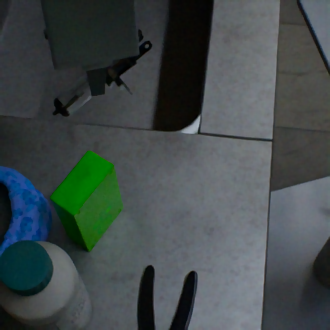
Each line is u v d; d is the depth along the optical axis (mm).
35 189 633
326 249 1370
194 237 636
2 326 603
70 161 674
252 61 721
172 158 673
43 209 618
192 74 938
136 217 646
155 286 616
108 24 395
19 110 920
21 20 987
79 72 944
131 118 910
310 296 1477
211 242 633
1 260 473
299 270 1503
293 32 1806
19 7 998
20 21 987
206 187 658
